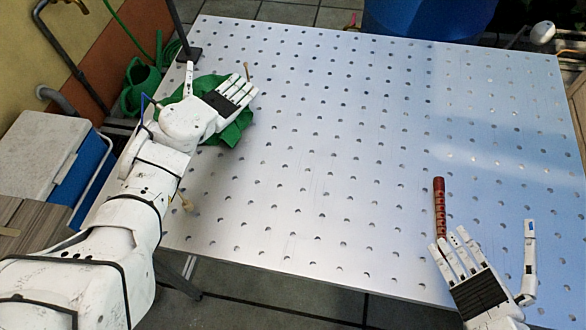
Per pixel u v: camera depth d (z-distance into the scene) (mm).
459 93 922
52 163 1191
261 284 1478
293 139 861
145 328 1403
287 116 899
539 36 1757
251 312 1423
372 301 1431
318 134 867
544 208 749
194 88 891
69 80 1558
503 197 765
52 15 1429
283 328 1389
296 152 841
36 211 845
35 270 350
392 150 836
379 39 1040
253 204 773
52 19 1432
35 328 287
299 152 841
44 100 1453
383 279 682
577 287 665
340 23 2340
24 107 1369
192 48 1025
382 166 814
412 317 1396
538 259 694
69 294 332
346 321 1398
